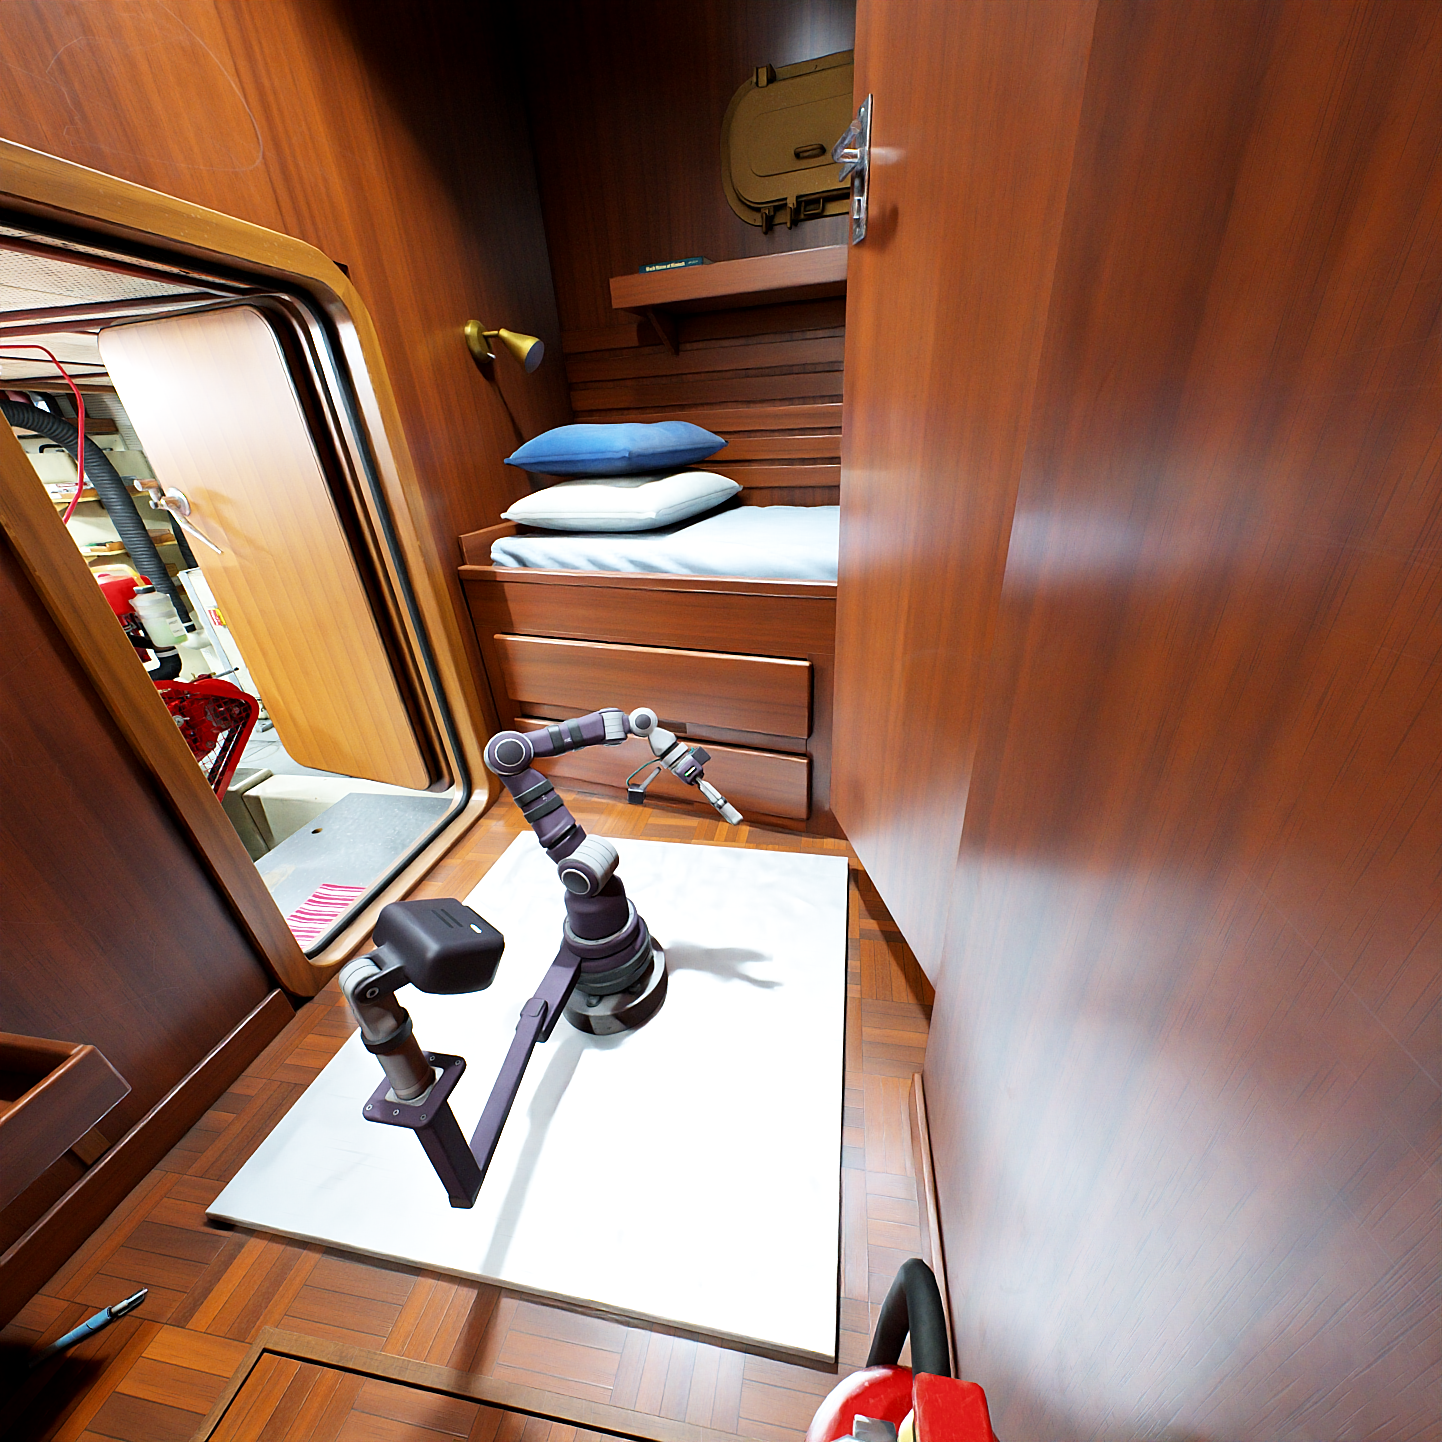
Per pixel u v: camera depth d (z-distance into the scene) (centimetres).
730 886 111.8
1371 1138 13.2
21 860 61.0
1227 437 19.1
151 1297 61.9
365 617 124.6
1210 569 19.7
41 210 61.1
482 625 133.7
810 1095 76.2
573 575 118.0
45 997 63.3
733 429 165.3
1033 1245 33.7
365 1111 47.2
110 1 65.7
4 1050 53.8
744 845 125.5
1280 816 16.3
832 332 147.4
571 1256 62.2
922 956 76.9
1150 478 23.8
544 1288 59.9
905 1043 83.9
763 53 128.5
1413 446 12.8
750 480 170.1
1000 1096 40.9
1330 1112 14.3
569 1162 70.3
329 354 99.7
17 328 134.5
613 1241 63.2
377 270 104.0
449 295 122.9
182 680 321.7
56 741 63.4
